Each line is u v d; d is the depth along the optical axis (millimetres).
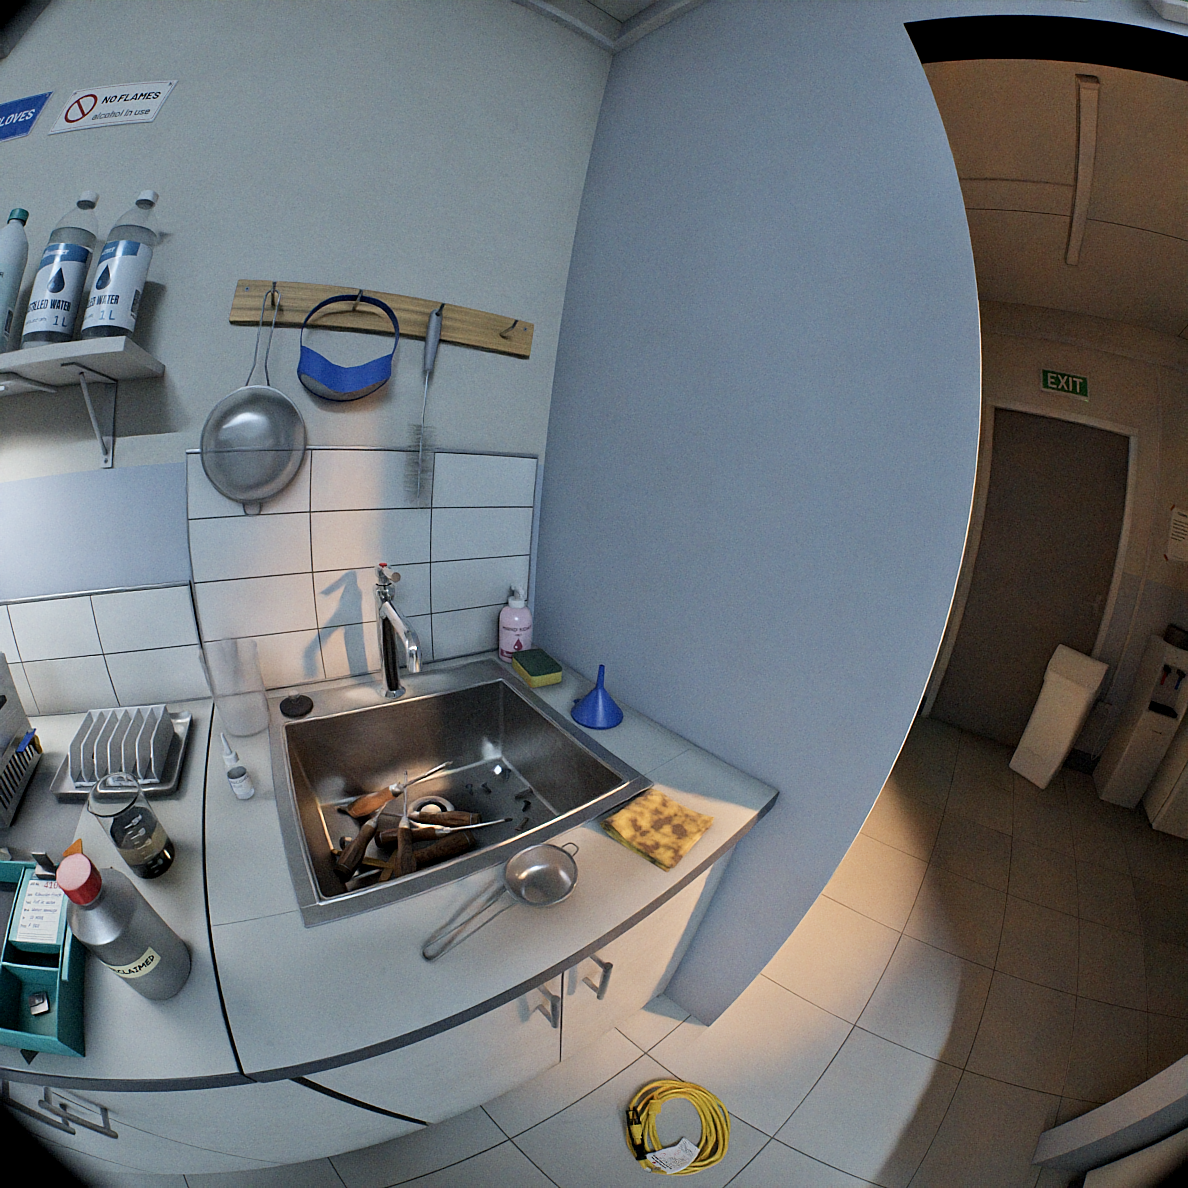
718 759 585
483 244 626
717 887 600
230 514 461
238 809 302
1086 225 605
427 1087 214
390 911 265
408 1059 189
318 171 367
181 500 400
